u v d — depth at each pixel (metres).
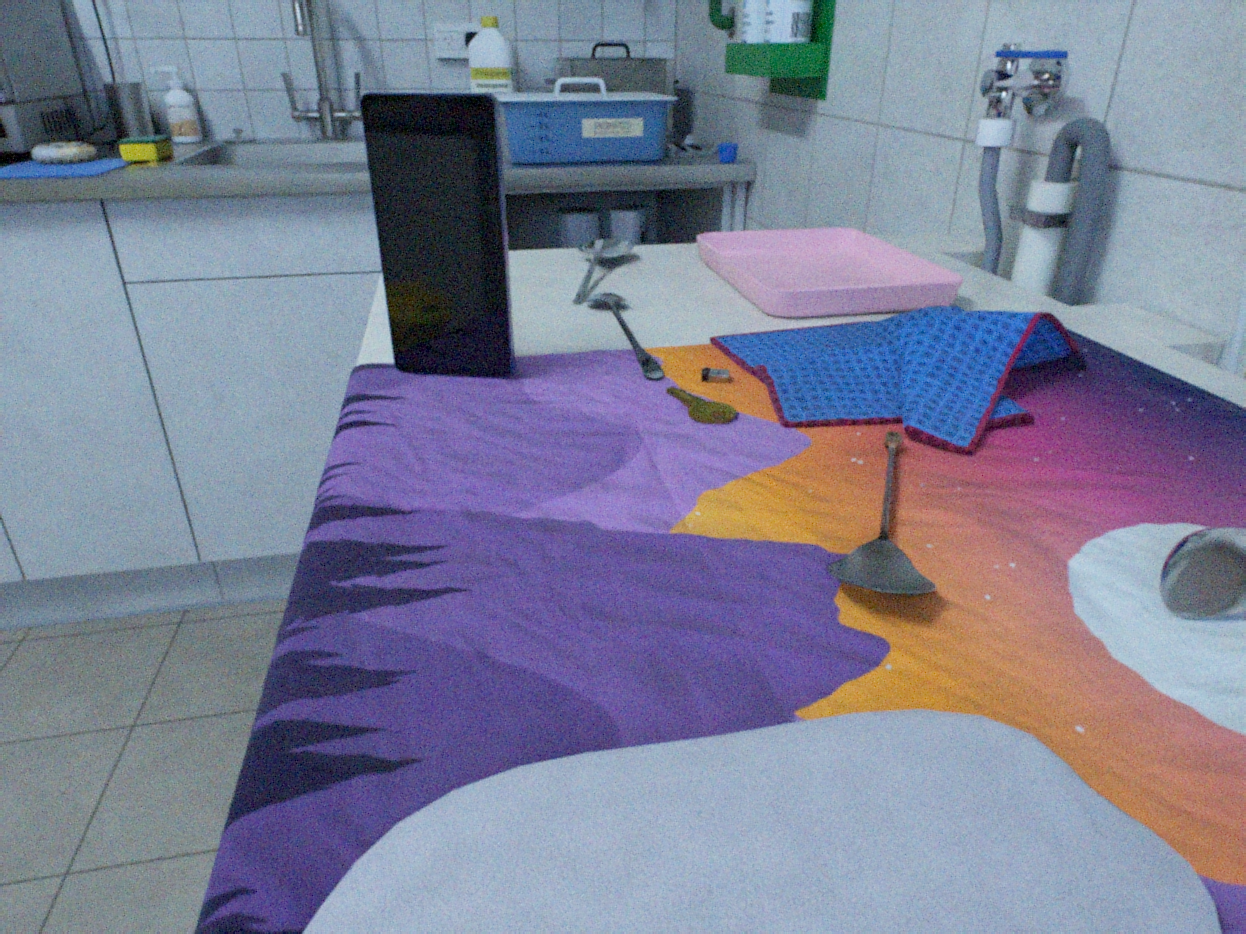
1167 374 0.530
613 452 0.424
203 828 1.276
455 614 0.303
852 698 0.265
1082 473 0.406
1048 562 0.336
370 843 0.215
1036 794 0.217
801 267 0.775
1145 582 0.323
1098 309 0.664
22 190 1.281
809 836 0.203
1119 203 0.684
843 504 0.377
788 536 0.352
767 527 0.358
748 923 0.182
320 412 1.573
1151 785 0.234
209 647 1.660
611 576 0.325
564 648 0.287
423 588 0.318
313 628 0.291
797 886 0.190
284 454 1.596
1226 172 0.587
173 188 1.321
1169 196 0.636
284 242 1.427
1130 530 0.357
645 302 0.678
